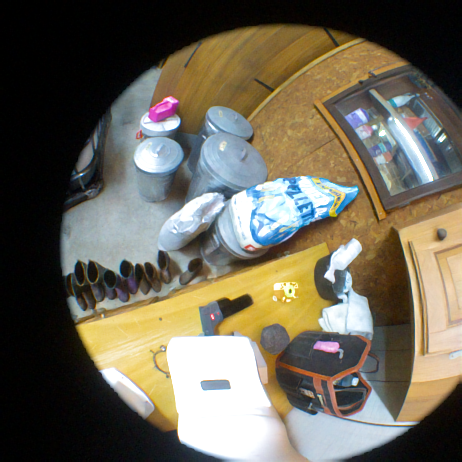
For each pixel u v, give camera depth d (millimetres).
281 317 462
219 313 286
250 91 770
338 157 703
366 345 313
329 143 711
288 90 749
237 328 341
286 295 459
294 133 837
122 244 622
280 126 893
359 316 545
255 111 995
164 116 546
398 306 616
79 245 308
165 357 183
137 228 735
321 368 290
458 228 192
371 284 718
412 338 396
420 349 162
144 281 674
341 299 648
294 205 676
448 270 189
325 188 671
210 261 1095
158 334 195
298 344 393
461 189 299
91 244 403
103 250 487
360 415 217
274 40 284
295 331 489
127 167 656
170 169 660
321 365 301
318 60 475
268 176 1068
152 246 814
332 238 837
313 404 267
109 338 103
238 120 889
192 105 684
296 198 681
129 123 567
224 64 417
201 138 861
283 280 519
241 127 904
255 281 431
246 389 66
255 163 901
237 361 73
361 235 720
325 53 413
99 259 450
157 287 745
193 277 1014
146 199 794
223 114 781
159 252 717
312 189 696
